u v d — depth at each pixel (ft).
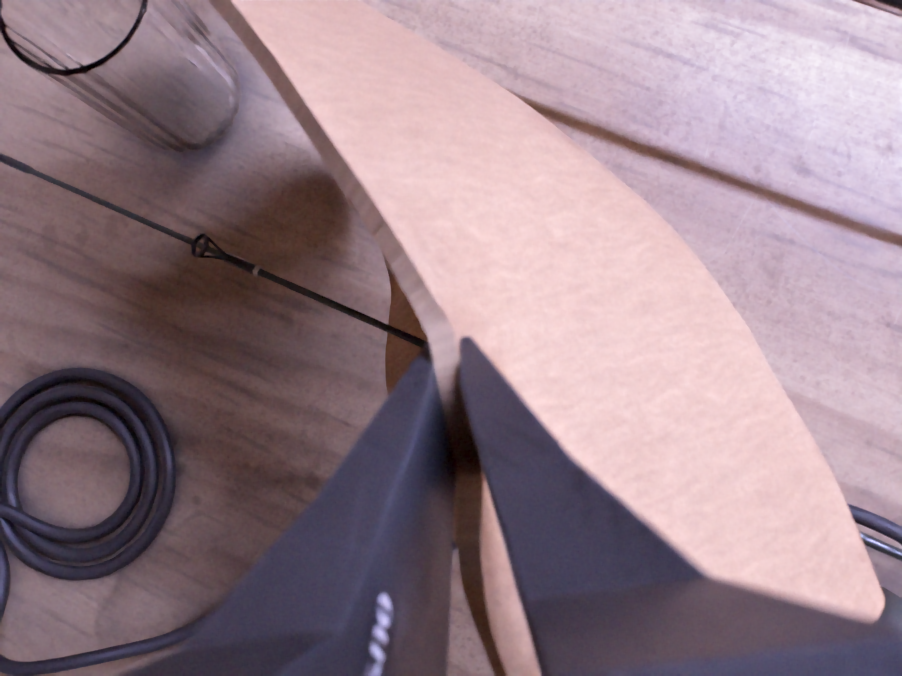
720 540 0.448
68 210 1.272
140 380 1.226
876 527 0.930
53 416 1.224
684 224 1.128
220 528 1.185
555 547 0.227
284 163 1.225
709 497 0.458
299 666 0.186
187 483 1.199
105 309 1.246
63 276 1.262
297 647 0.200
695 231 1.125
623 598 0.195
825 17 1.126
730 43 1.143
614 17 1.171
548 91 1.175
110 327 1.242
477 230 0.433
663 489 0.448
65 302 1.257
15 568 1.227
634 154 1.148
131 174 1.262
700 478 0.461
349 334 1.184
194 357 1.217
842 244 1.094
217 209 1.234
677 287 0.538
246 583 0.243
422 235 0.377
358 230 1.198
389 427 0.313
